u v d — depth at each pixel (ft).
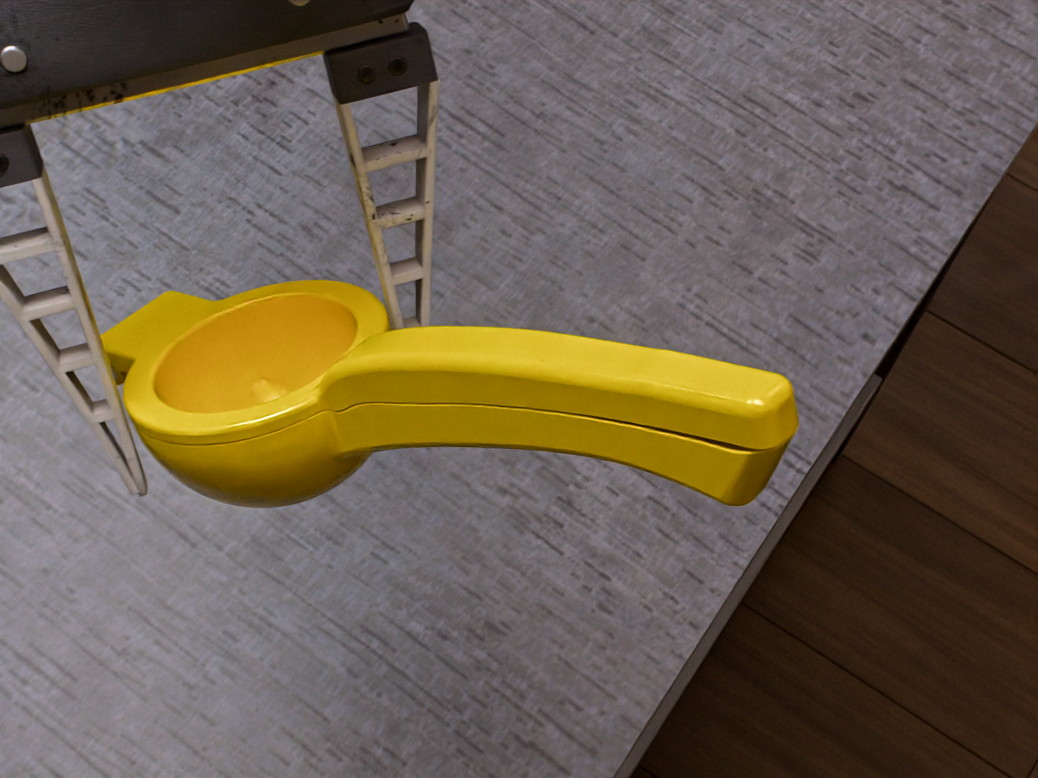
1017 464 5.507
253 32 1.349
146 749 2.344
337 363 1.377
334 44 1.393
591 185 2.688
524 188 2.684
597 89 2.754
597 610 2.428
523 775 2.340
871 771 5.130
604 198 2.680
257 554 2.450
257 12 1.344
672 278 2.629
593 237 2.654
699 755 5.135
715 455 1.131
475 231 2.654
